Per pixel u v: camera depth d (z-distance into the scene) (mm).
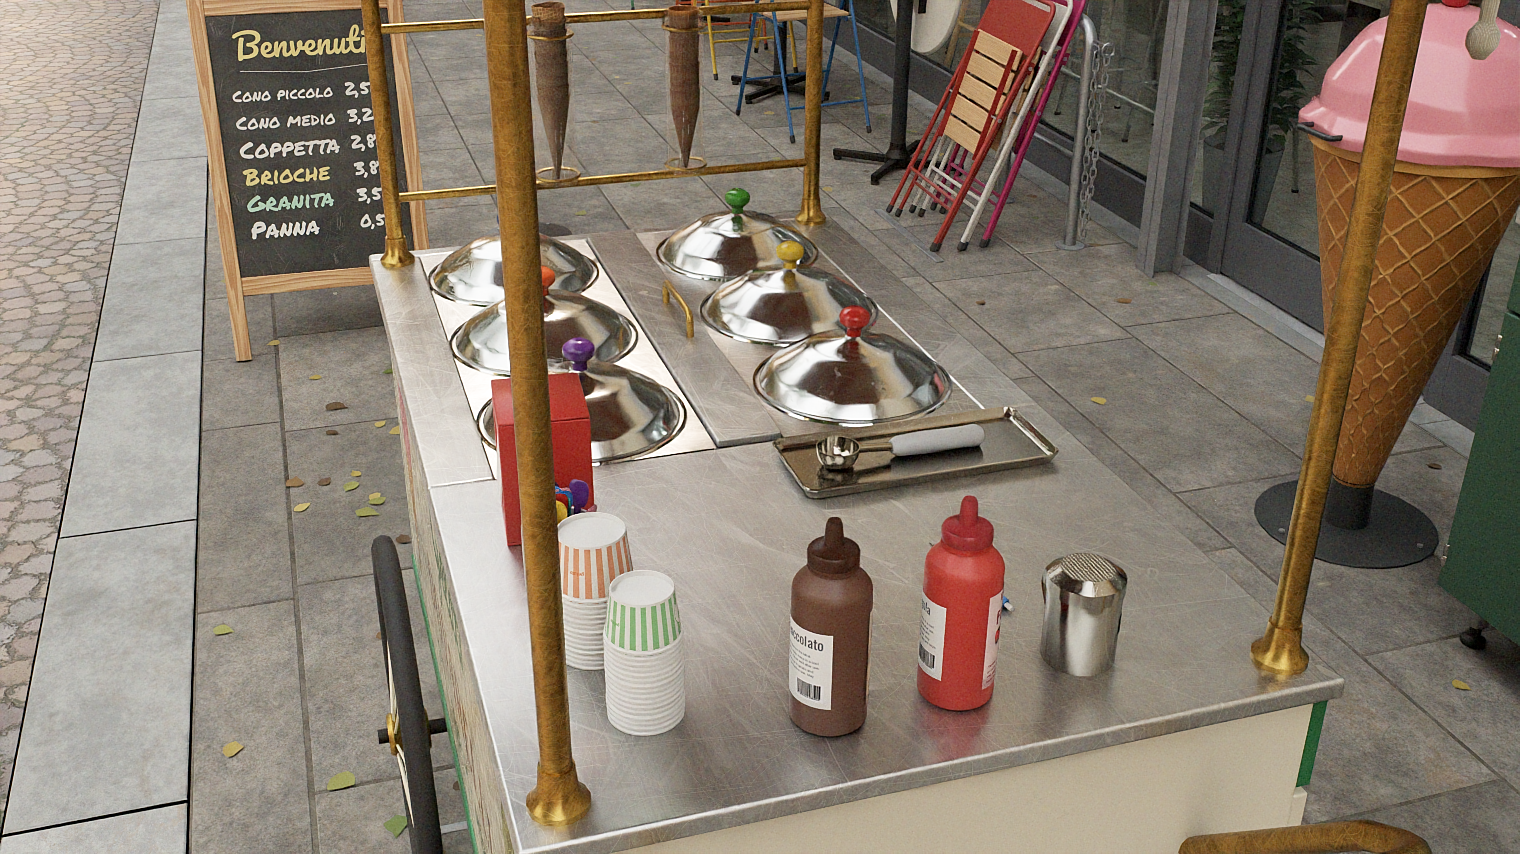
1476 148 2787
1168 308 4579
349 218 4179
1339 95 2931
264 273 4147
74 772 2621
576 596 1320
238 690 2835
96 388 4023
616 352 1972
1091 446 3754
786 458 1710
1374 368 3134
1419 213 2894
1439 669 2917
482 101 6739
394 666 1997
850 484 1635
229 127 4052
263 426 3826
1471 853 2461
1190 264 4921
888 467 1692
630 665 1236
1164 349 4299
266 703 2800
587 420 1498
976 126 4992
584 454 1515
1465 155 2788
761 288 2060
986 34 5026
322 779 2609
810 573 1221
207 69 4006
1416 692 2851
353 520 3405
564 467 1516
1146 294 4682
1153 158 4703
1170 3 4502
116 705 2791
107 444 3733
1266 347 4316
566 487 1436
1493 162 2790
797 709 1269
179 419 3858
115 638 2984
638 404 1762
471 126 6366
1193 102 4616
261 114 4067
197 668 2897
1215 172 5095
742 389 1869
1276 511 3452
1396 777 2631
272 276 4151
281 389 4029
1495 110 2781
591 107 6657
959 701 1294
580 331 1956
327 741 2701
